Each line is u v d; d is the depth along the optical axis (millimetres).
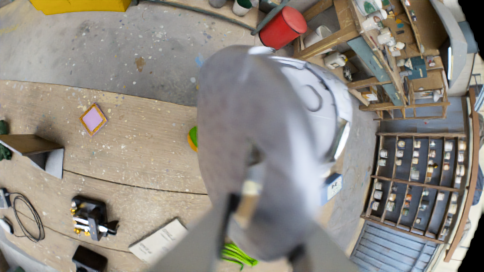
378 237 1977
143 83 1062
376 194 2157
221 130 83
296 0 1092
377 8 526
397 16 575
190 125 299
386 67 826
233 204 79
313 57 1387
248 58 56
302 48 1333
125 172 259
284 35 1145
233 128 70
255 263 328
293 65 115
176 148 291
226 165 81
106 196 245
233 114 69
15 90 145
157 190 281
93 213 202
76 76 865
